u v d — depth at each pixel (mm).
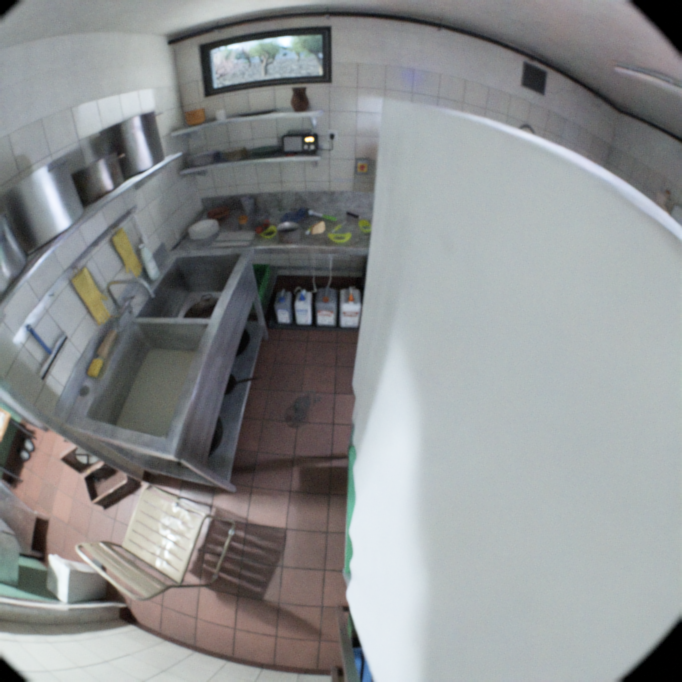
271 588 1171
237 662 746
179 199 1868
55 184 535
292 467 1710
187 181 1930
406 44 1146
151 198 1519
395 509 265
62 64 394
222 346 1442
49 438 1649
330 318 2408
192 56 1200
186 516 1105
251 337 2187
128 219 1335
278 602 1112
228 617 1008
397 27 1042
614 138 1111
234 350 1627
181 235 1994
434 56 1183
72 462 1340
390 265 403
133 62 835
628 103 634
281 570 1256
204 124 1492
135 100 1031
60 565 711
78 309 1039
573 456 57
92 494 1357
